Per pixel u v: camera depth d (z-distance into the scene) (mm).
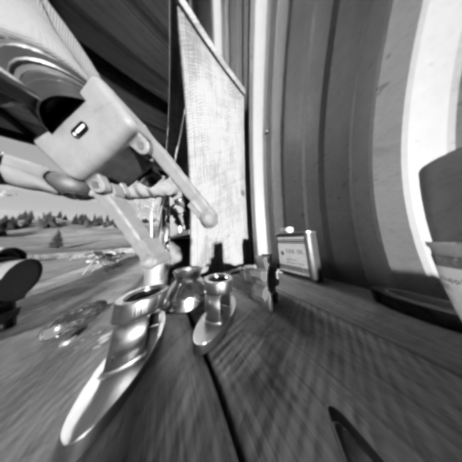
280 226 418
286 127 430
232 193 486
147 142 133
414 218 225
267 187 477
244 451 72
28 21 136
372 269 263
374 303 198
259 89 534
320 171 337
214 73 484
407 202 229
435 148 234
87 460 76
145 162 160
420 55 249
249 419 77
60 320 152
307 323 142
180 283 181
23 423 95
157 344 116
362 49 318
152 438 76
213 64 484
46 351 142
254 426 76
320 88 362
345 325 146
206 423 77
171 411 82
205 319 133
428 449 81
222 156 472
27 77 125
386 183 243
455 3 252
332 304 183
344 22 353
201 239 380
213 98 471
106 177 152
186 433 75
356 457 73
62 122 134
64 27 169
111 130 127
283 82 456
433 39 249
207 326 124
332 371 101
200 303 172
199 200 132
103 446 78
